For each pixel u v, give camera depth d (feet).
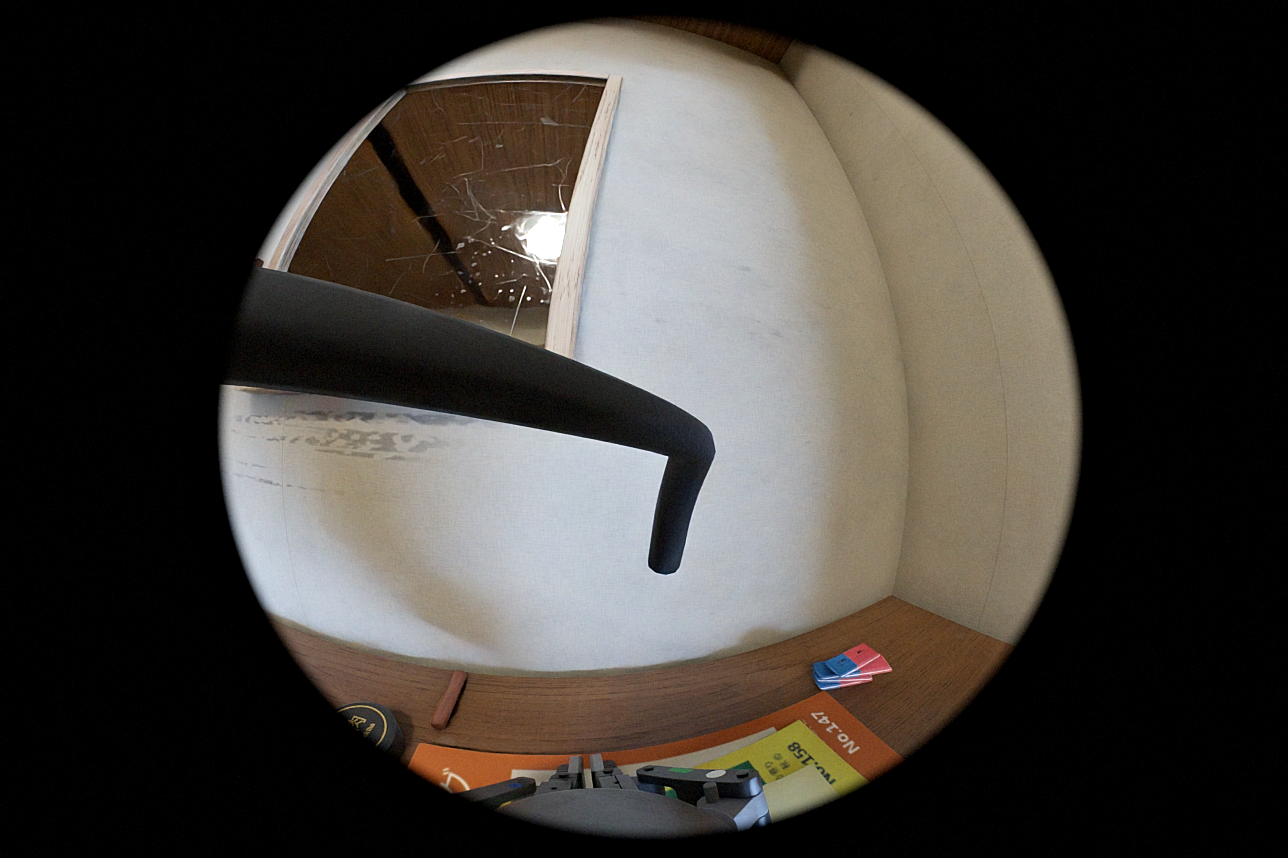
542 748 0.364
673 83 0.936
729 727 0.447
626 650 0.708
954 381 0.817
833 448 0.918
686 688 0.602
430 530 0.614
